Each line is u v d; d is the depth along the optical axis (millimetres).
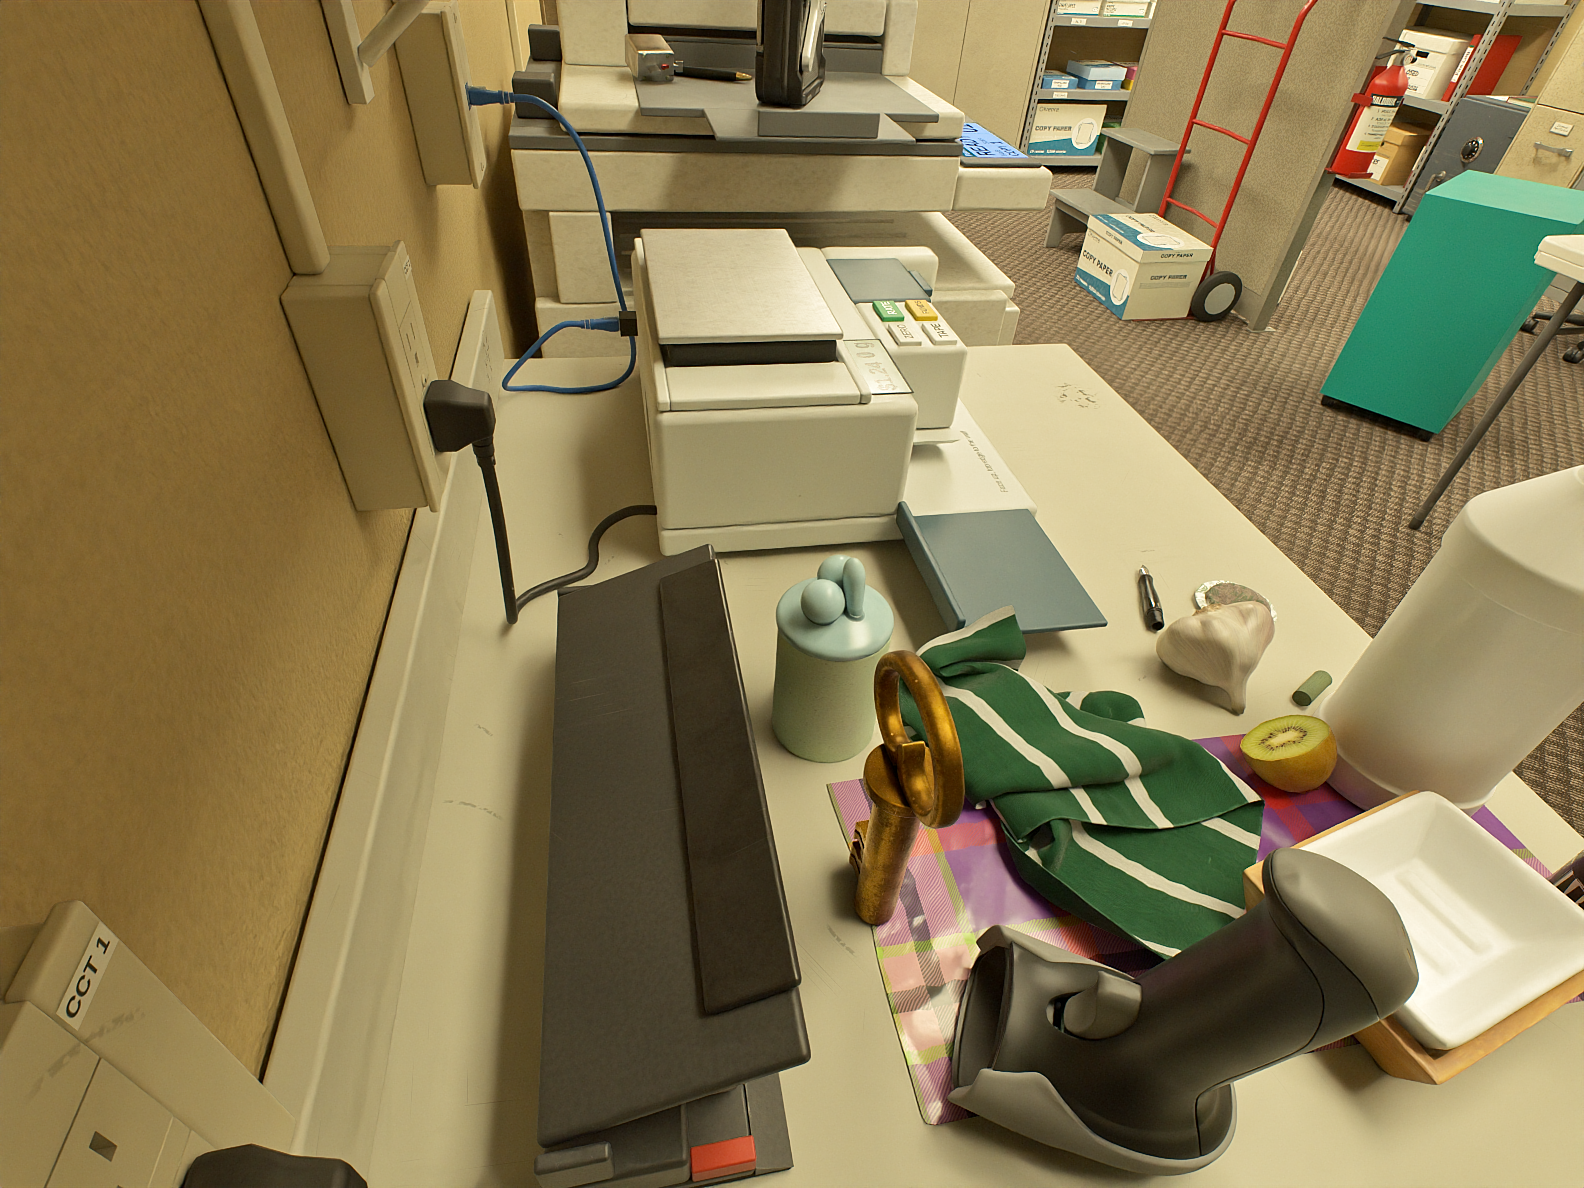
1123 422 806
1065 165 5292
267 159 335
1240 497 2372
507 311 1052
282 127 335
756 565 605
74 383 216
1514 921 385
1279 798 469
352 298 353
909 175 977
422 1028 353
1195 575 625
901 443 565
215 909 261
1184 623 513
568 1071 289
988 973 372
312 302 351
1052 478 720
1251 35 2989
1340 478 2483
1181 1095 300
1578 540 355
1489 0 4227
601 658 434
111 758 218
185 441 266
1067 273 3746
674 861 335
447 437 422
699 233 696
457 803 437
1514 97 4135
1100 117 4945
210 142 302
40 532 199
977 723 466
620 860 343
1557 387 3060
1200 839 443
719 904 311
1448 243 2417
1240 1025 264
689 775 357
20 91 207
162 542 249
